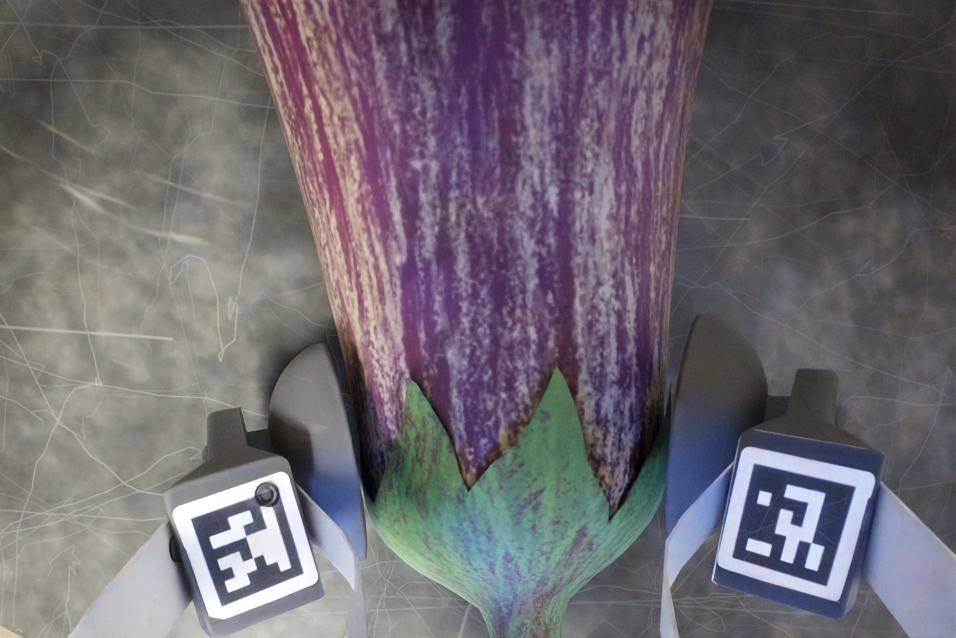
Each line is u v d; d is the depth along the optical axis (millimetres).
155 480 185
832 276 200
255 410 186
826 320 200
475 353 136
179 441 185
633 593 200
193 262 182
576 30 123
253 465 118
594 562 155
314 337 186
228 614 122
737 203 196
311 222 154
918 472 207
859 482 105
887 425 205
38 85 175
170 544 115
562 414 137
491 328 135
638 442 147
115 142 178
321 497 137
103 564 185
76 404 181
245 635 190
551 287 134
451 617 195
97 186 178
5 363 179
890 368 203
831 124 197
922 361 204
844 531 108
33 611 184
